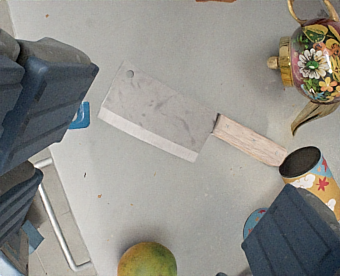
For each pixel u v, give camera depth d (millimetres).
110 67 417
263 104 508
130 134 428
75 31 398
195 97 463
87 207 408
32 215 1213
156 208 443
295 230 59
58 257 1250
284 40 462
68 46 60
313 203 63
